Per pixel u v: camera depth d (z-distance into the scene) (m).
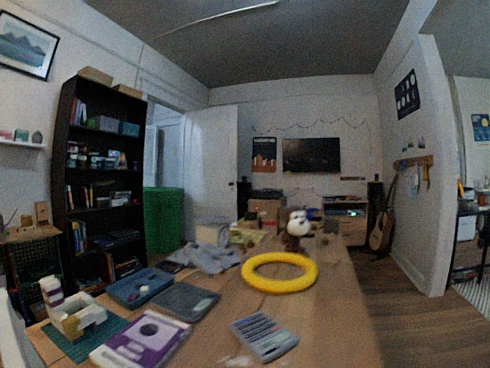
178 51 2.392
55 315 0.235
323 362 0.266
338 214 2.482
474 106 2.256
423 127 1.497
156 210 2.314
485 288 0.923
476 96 2.242
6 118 0.799
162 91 2.474
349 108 2.960
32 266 0.808
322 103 3.096
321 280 0.605
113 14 1.510
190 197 2.897
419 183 1.589
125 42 1.822
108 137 1.637
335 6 1.574
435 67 1.245
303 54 2.518
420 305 1.055
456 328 0.697
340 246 0.907
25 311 0.614
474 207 1.098
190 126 2.992
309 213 2.688
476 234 2.006
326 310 0.438
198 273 0.660
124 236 1.551
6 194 0.792
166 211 2.395
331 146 2.925
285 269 0.709
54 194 1.090
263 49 2.435
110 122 1.450
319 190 3.012
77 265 1.227
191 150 2.963
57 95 1.183
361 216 2.364
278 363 0.275
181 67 2.835
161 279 0.580
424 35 1.277
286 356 0.293
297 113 3.207
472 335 0.582
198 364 0.264
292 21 1.865
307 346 0.316
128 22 1.682
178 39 2.129
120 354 0.231
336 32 1.979
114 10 1.460
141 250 1.742
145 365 0.222
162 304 0.427
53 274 0.886
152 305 0.420
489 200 1.889
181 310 0.415
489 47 1.460
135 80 2.027
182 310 0.416
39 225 0.903
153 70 2.307
